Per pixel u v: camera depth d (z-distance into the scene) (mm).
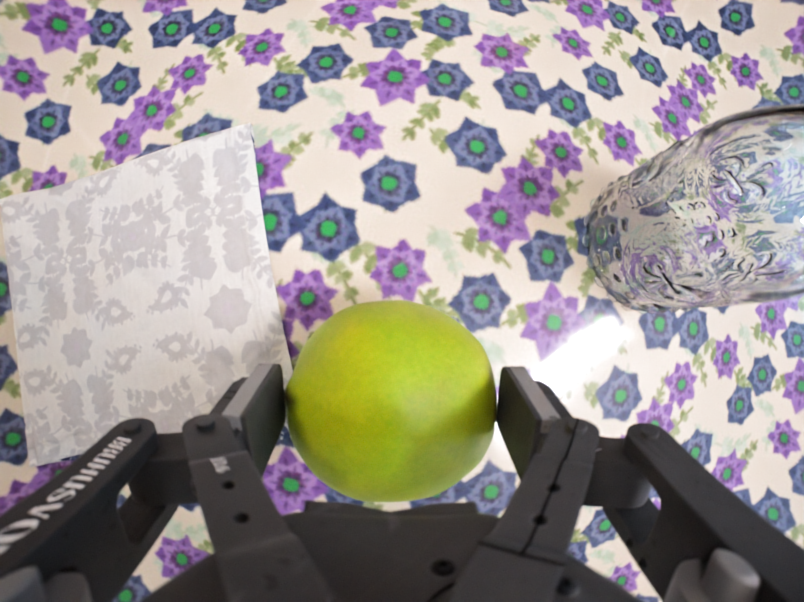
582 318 181
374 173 177
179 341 161
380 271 175
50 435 151
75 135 166
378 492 111
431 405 108
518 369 127
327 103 178
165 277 163
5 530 51
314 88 178
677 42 200
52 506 54
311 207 174
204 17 176
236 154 168
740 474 184
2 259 159
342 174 176
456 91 183
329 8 182
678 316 186
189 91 173
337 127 178
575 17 194
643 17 199
